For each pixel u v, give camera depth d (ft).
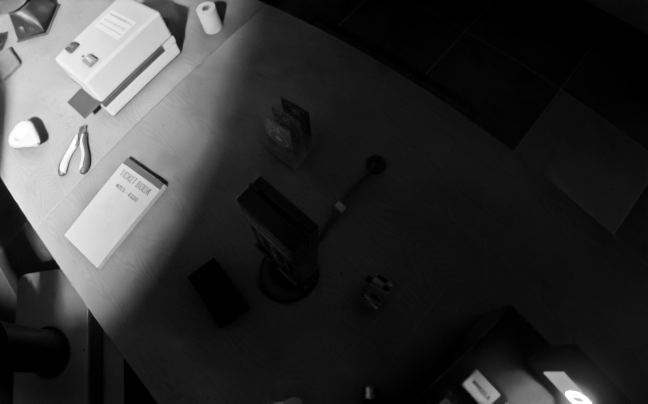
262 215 1.230
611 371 1.123
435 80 4.588
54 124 2.860
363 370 1.630
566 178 3.563
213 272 1.963
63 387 4.774
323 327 1.757
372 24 5.185
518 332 1.166
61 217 2.584
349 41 5.268
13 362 4.086
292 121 1.799
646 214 3.007
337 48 2.067
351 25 5.334
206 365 1.947
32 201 2.738
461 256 1.550
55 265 6.471
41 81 3.083
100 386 4.879
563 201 1.369
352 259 1.775
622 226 3.134
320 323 1.768
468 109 4.294
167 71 2.544
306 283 1.821
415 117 1.785
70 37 3.100
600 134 3.422
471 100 4.309
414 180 1.724
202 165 2.246
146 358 2.089
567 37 3.790
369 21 5.218
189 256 2.138
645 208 3.022
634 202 3.103
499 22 4.295
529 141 3.860
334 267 1.803
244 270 1.991
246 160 2.139
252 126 2.176
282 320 1.848
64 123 2.816
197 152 2.282
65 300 5.088
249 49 2.321
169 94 2.483
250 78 2.263
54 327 5.027
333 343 1.719
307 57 2.136
